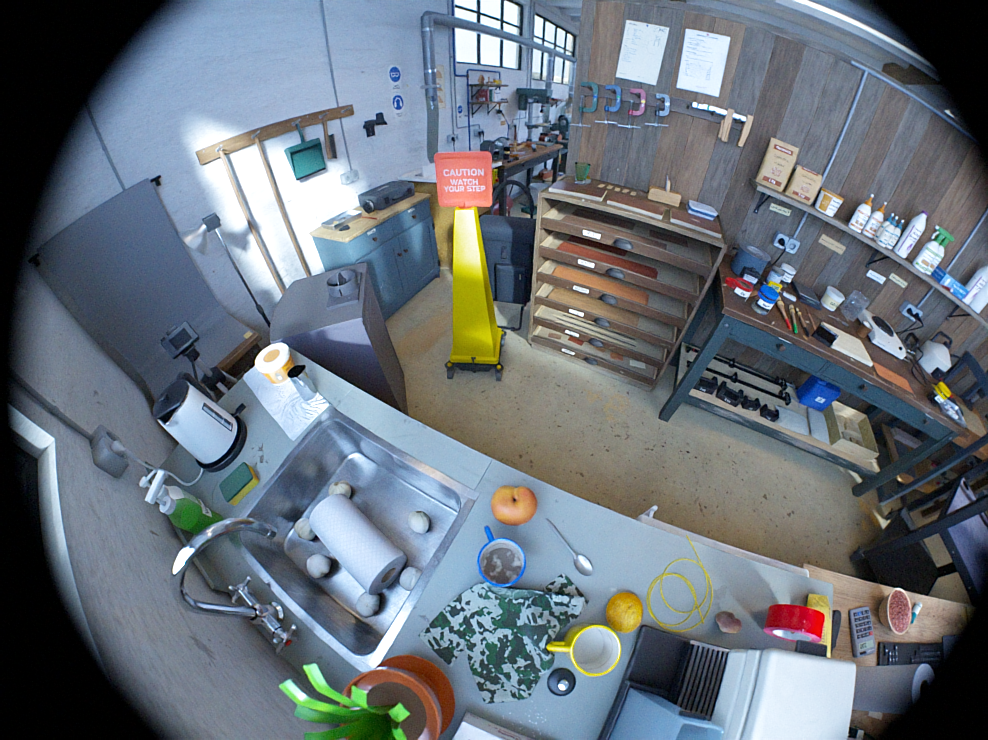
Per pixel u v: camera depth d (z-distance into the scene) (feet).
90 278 1.991
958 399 3.139
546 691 1.235
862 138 2.402
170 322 3.453
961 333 2.760
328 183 5.623
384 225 6.225
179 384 1.614
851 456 4.398
